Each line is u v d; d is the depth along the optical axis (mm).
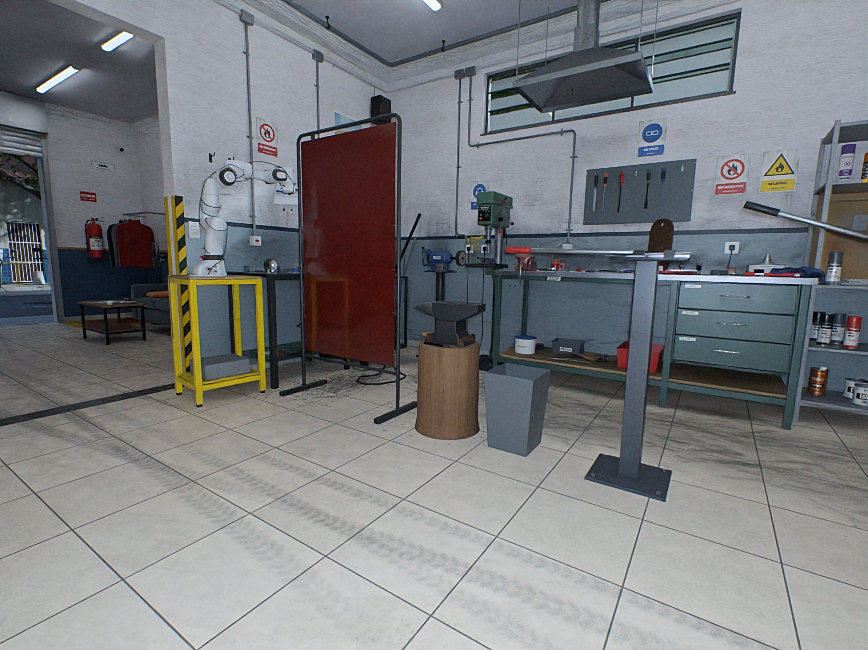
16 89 5284
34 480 1781
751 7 2912
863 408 2504
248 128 3373
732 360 2632
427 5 3404
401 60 4198
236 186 3335
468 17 3558
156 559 1327
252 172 2943
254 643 1042
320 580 1253
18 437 2201
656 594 1225
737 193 3060
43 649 1015
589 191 3601
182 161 2989
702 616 1150
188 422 2450
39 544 1385
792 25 2807
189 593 1194
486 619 1126
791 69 2833
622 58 2628
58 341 4730
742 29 2950
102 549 1368
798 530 1541
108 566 1295
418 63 4333
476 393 2351
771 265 2730
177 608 1142
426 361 2285
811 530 1543
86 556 1334
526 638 1071
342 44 3989
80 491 1704
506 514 1604
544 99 3406
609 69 3075
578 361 3328
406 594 1206
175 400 2828
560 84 3294
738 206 3067
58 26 3822
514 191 3986
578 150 3632
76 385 3116
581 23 2946
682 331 2765
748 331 2572
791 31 2813
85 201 6240
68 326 5772
